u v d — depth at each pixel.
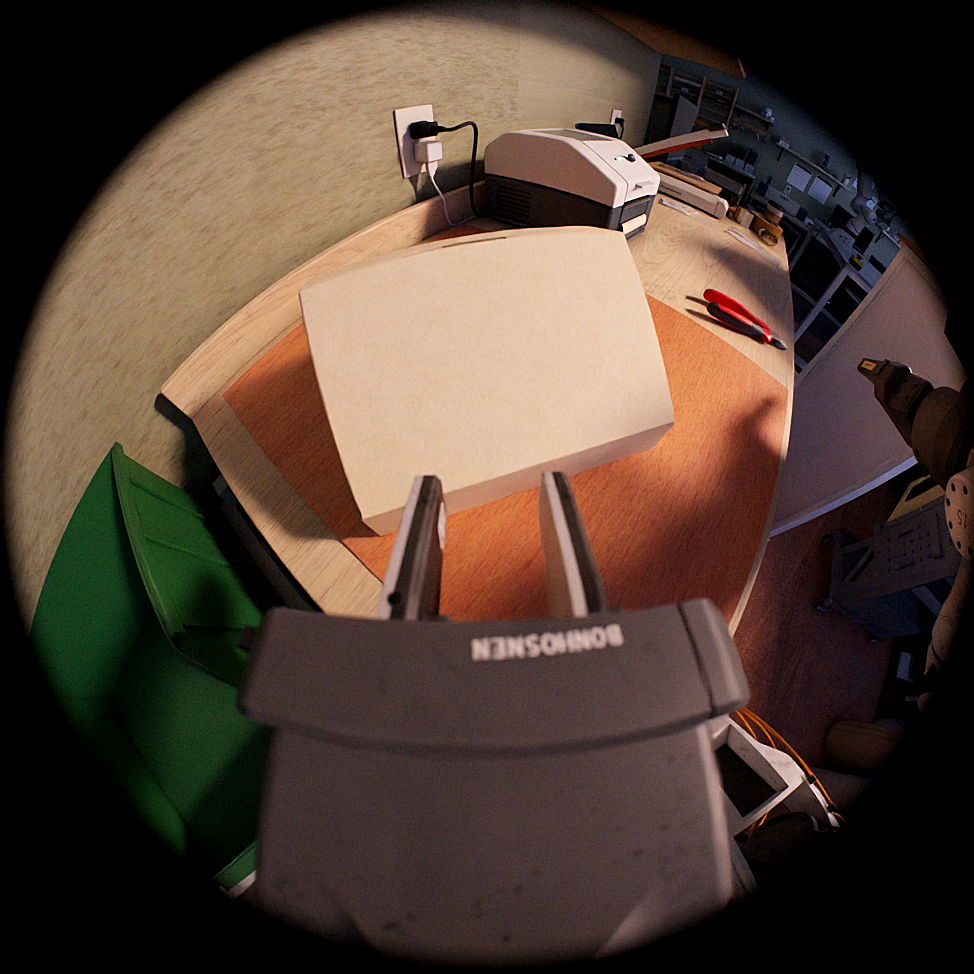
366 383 0.179
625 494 0.246
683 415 0.278
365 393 0.180
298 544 0.231
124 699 0.243
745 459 0.259
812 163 1.046
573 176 0.300
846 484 0.504
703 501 0.243
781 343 0.327
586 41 0.237
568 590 0.072
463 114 0.298
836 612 0.948
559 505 0.096
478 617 0.211
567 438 0.208
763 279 0.430
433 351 0.183
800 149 1.075
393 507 0.196
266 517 0.240
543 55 0.247
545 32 0.196
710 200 0.532
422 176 0.354
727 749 0.322
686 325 0.335
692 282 0.386
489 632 0.053
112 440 0.212
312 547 0.231
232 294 0.269
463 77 0.235
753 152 1.495
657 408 0.217
